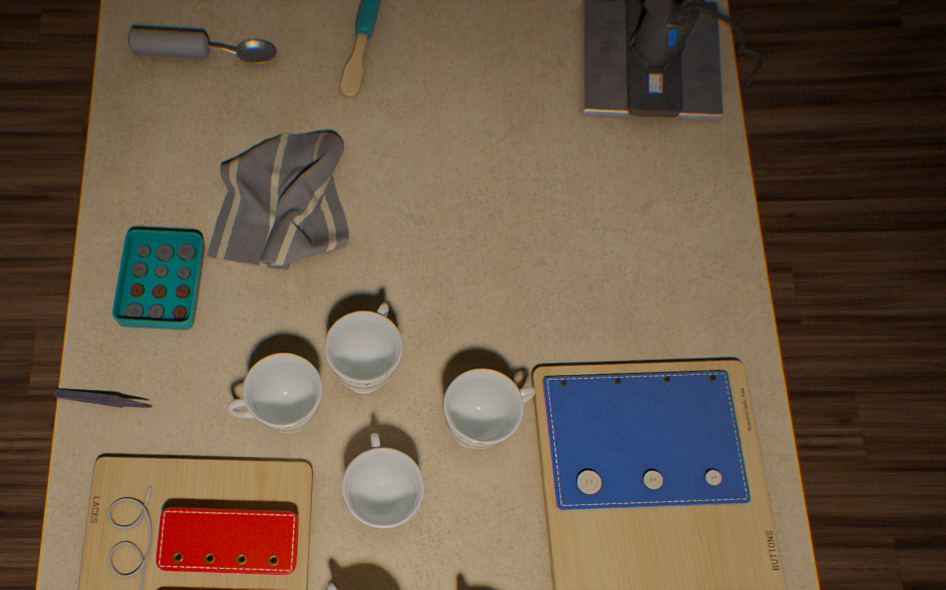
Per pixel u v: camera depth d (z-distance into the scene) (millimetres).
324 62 885
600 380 757
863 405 1549
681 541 718
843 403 1550
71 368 784
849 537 1477
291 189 805
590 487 721
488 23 898
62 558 731
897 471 1511
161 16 904
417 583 722
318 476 751
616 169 843
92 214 832
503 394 716
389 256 816
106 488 735
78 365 784
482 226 825
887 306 1607
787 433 760
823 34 1793
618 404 751
